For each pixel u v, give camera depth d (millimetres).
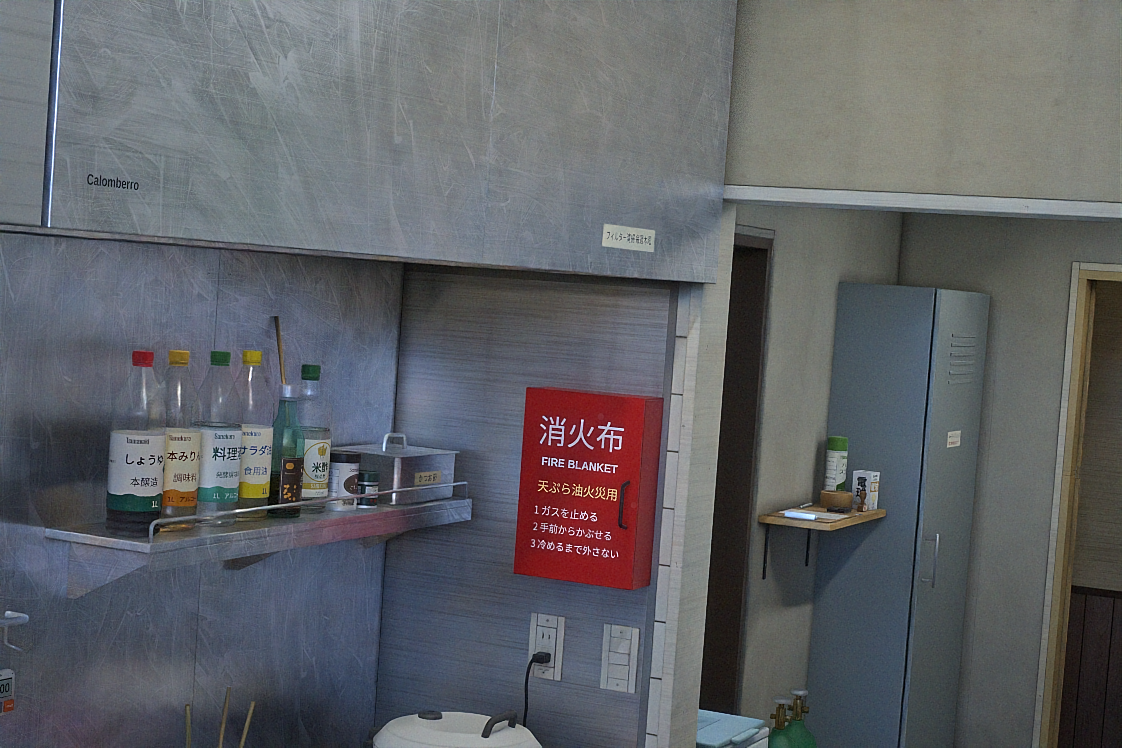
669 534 3484
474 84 2569
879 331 6077
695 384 3451
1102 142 3141
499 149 2647
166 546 2791
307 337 3426
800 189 3361
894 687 6069
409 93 2421
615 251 3017
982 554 6607
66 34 1844
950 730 6581
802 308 5839
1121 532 7543
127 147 1940
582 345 3555
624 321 3518
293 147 2203
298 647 3484
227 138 2089
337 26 2262
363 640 3685
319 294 3449
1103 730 7582
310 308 3426
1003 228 6562
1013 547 6560
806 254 5831
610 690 3539
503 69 2638
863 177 3318
